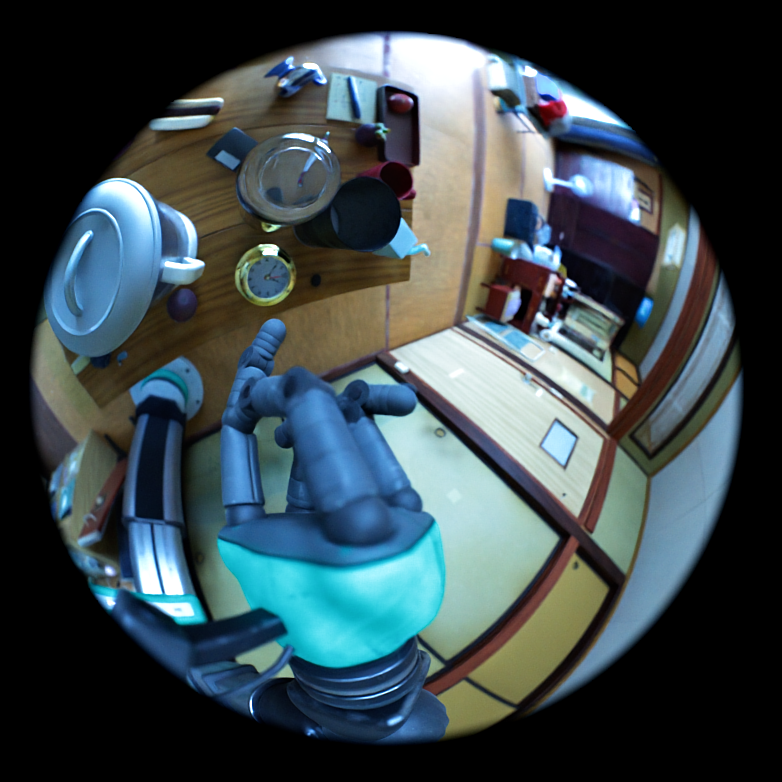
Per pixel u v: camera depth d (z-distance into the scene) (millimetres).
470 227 1319
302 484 95
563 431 1075
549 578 463
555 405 1229
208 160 105
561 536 630
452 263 1476
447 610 491
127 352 186
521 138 747
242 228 235
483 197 1161
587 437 998
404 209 379
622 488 662
